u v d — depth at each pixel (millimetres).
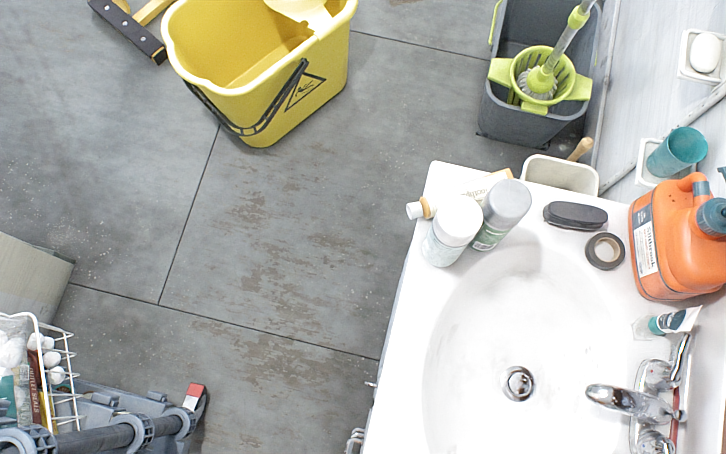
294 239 1766
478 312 1038
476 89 1908
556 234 968
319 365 1666
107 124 1865
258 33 1802
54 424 1103
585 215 931
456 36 1961
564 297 1005
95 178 1815
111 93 1895
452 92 1904
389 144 1853
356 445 1608
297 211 1790
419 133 1864
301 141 1854
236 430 1617
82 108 1880
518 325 1051
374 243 1764
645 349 917
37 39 1948
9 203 1791
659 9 1493
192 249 1756
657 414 836
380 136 1860
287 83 1520
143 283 1727
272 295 1720
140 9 1982
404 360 910
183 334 1687
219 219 1782
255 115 1597
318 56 1580
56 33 1954
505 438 999
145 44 1882
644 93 1455
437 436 932
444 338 987
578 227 951
